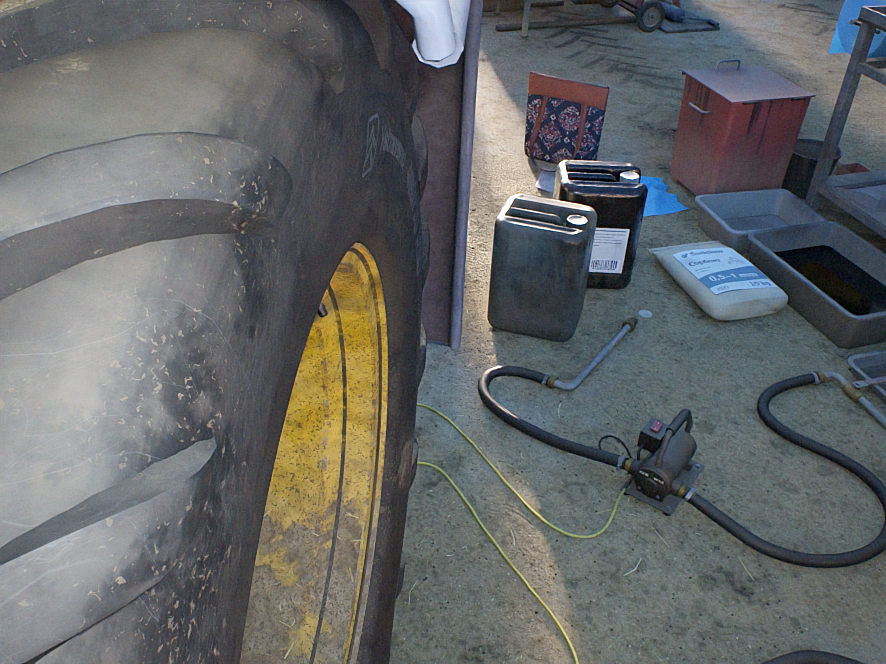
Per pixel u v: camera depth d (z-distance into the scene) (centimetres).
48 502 43.8
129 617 45.7
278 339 61.3
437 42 40.6
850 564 200.0
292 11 65.9
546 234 250.8
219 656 55.6
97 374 46.4
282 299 61.8
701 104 340.3
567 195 277.8
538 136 380.7
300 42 68.1
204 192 49.8
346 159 77.6
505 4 587.1
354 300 124.8
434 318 195.1
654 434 219.8
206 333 51.8
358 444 144.5
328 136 71.8
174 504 45.2
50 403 45.1
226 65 60.7
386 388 142.7
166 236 50.9
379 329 134.5
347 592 142.8
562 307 262.2
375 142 90.6
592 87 360.5
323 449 142.5
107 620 44.7
